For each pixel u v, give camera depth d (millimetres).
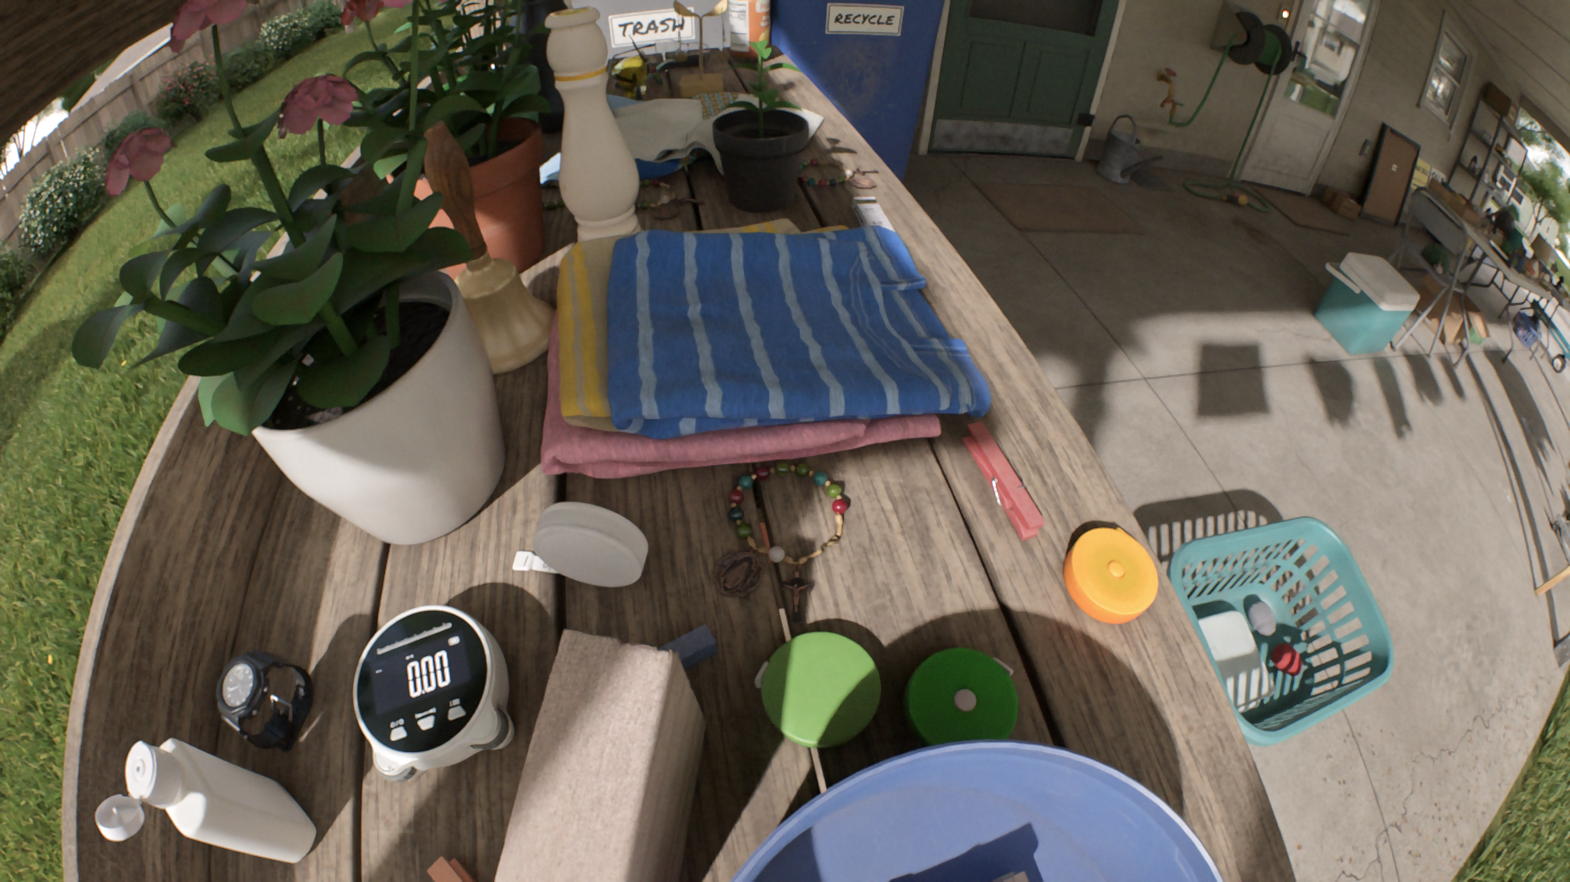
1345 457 1475
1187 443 1482
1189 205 2526
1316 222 2697
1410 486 1407
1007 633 263
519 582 275
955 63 2222
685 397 292
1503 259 1363
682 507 304
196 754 150
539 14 513
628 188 380
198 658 212
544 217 496
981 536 296
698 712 214
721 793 220
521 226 406
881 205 508
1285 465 1444
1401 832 768
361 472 218
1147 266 2068
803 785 223
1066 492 313
